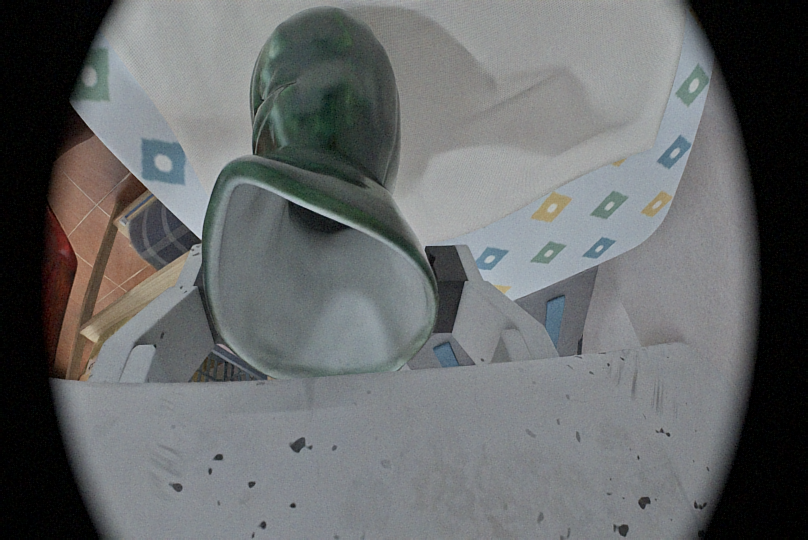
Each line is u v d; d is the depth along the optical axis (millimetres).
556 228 249
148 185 159
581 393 61
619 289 782
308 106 87
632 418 58
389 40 135
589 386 62
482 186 204
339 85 90
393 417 53
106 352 61
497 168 196
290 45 96
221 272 62
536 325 83
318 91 88
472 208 216
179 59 120
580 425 56
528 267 281
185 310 76
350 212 54
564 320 401
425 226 219
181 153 150
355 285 111
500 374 62
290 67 94
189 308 78
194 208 174
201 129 143
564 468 51
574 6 135
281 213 86
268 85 96
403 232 63
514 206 222
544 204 227
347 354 109
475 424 54
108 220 1193
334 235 111
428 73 148
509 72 154
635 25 143
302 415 51
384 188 75
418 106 159
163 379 66
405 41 136
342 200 54
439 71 148
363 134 92
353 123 90
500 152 188
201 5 110
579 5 135
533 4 133
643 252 628
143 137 139
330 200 52
